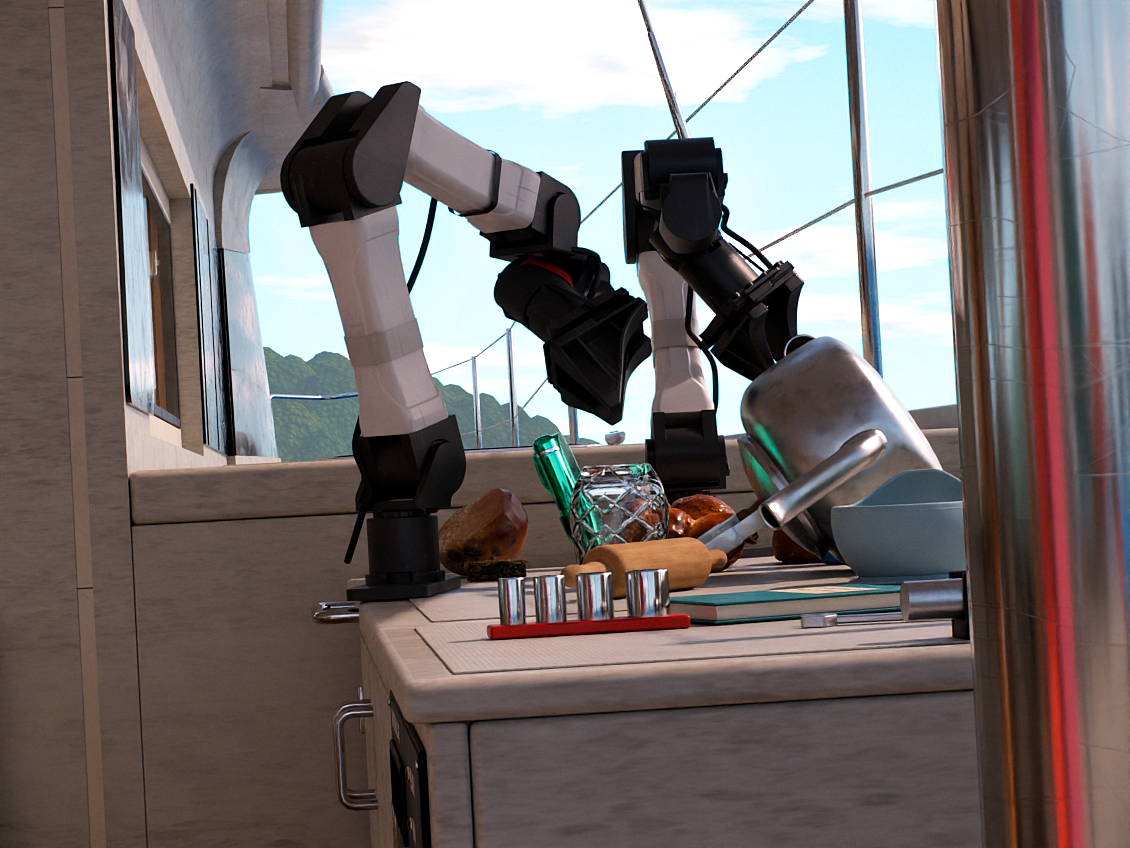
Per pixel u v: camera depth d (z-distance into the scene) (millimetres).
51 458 2747
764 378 2183
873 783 1269
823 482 2076
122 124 2883
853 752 1268
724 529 2284
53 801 2738
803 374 2151
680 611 1586
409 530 2208
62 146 2758
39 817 2736
